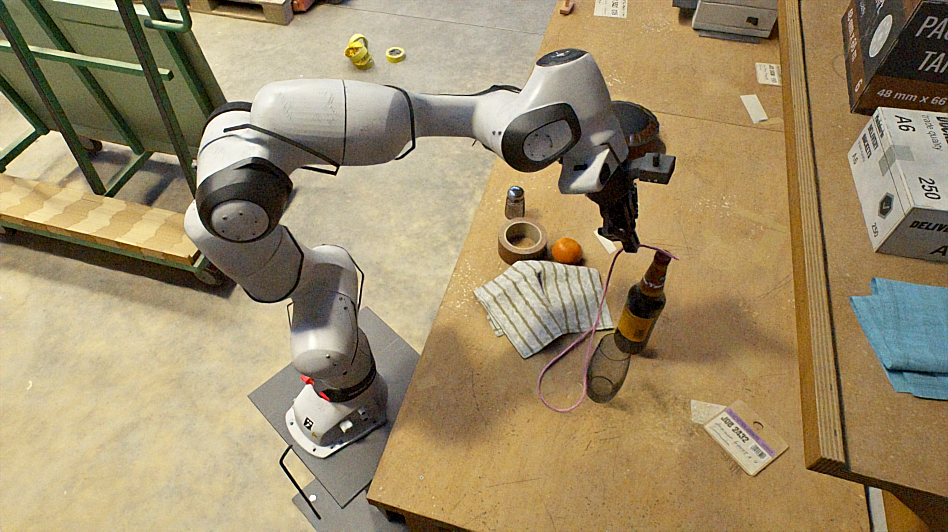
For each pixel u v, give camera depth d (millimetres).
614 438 1066
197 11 3798
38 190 2442
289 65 3413
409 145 2950
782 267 1296
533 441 1066
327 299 990
